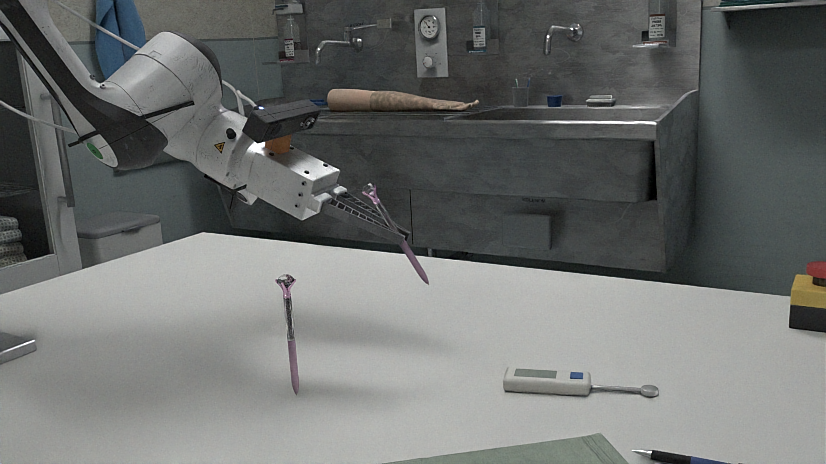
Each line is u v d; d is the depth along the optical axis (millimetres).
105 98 817
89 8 2869
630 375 859
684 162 2520
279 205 913
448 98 3146
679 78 2659
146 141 834
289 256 1443
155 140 846
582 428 747
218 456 729
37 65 807
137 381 911
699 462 661
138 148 831
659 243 2398
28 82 2116
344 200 920
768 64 2520
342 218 892
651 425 746
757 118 2574
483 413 788
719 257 2741
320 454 723
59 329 1106
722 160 2662
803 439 706
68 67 800
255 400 844
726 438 715
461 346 967
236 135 914
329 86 3446
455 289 1195
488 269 1293
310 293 1213
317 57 3082
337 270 1333
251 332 1054
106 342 1044
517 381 826
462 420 775
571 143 2367
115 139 817
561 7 2818
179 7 3237
